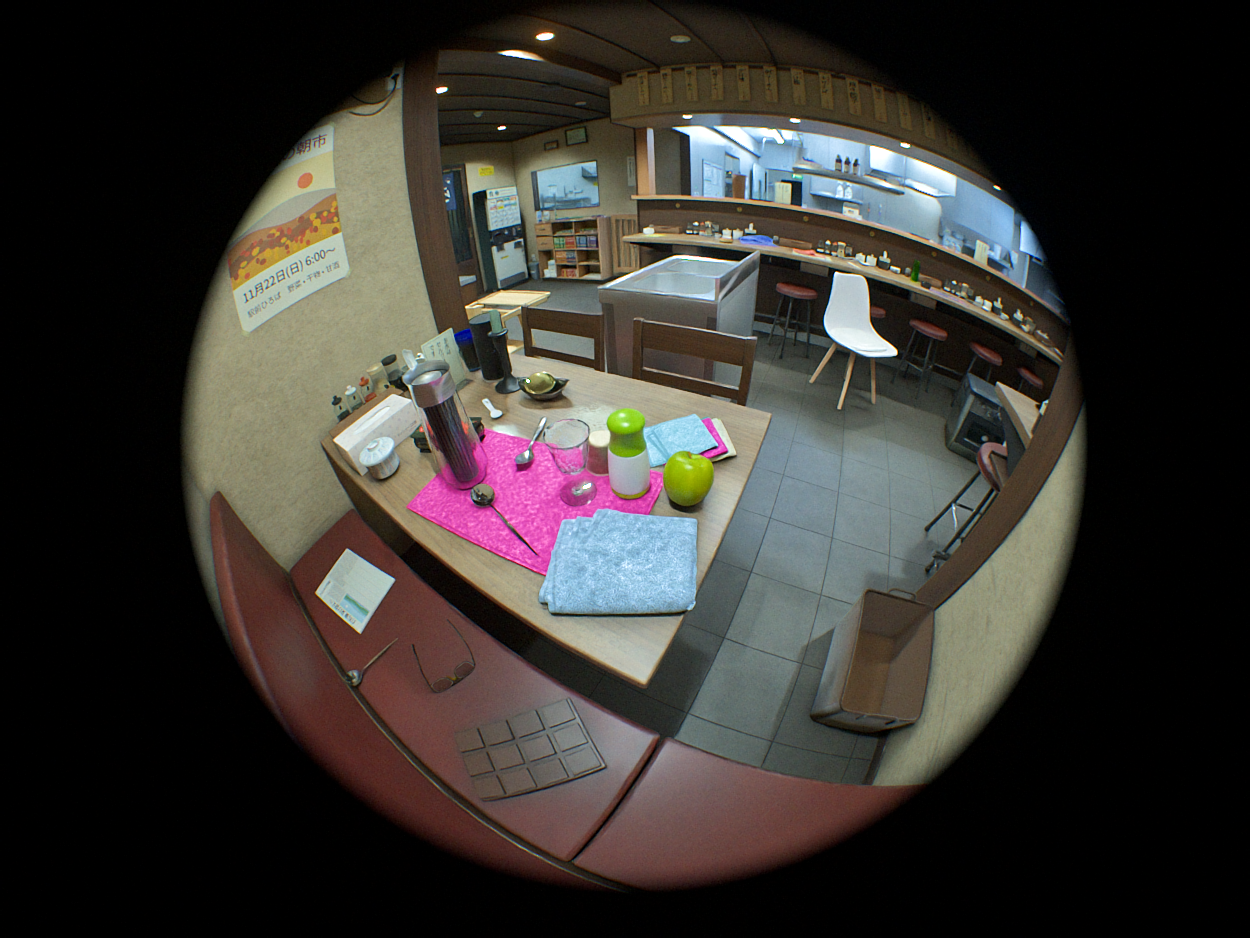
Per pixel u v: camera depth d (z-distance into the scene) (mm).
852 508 1492
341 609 716
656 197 2681
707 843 337
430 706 564
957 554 798
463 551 584
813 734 771
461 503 669
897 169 2506
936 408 2122
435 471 751
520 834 349
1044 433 448
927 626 784
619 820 396
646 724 876
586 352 2853
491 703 593
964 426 1605
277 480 748
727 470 722
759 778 446
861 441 1864
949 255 1778
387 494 694
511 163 4126
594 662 450
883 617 942
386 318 1003
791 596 1194
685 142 3111
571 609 484
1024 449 580
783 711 858
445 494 689
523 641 1106
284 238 536
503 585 533
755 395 2266
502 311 1726
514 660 681
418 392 540
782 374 2485
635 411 596
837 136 1733
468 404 968
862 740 702
